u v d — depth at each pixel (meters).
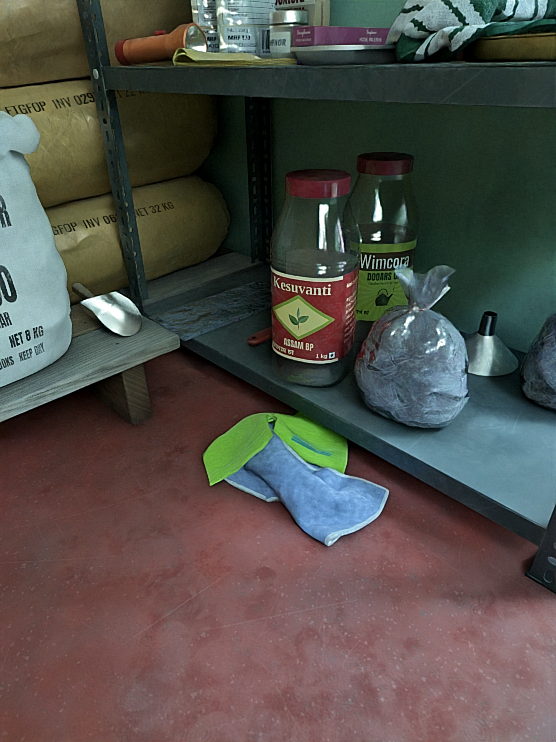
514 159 0.812
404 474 0.757
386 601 0.580
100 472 0.771
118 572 0.619
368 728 0.472
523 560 0.626
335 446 0.794
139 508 0.707
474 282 0.938
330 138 1.045
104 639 0.548
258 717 0.481
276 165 1.180
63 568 0.625
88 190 1.035
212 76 0.672
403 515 0.689
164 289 1.159
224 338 0.969
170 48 0.788
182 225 1.154
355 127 0.994
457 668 0.517
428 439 0.701
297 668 0.518
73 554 0.643
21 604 0.585
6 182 0.631
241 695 0.497
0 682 0.513
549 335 0.712
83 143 0.956
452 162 0.884
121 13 0.907
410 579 0.604
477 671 0.514
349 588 0.595
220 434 0.845
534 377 0.733
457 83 0.457
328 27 0.697
